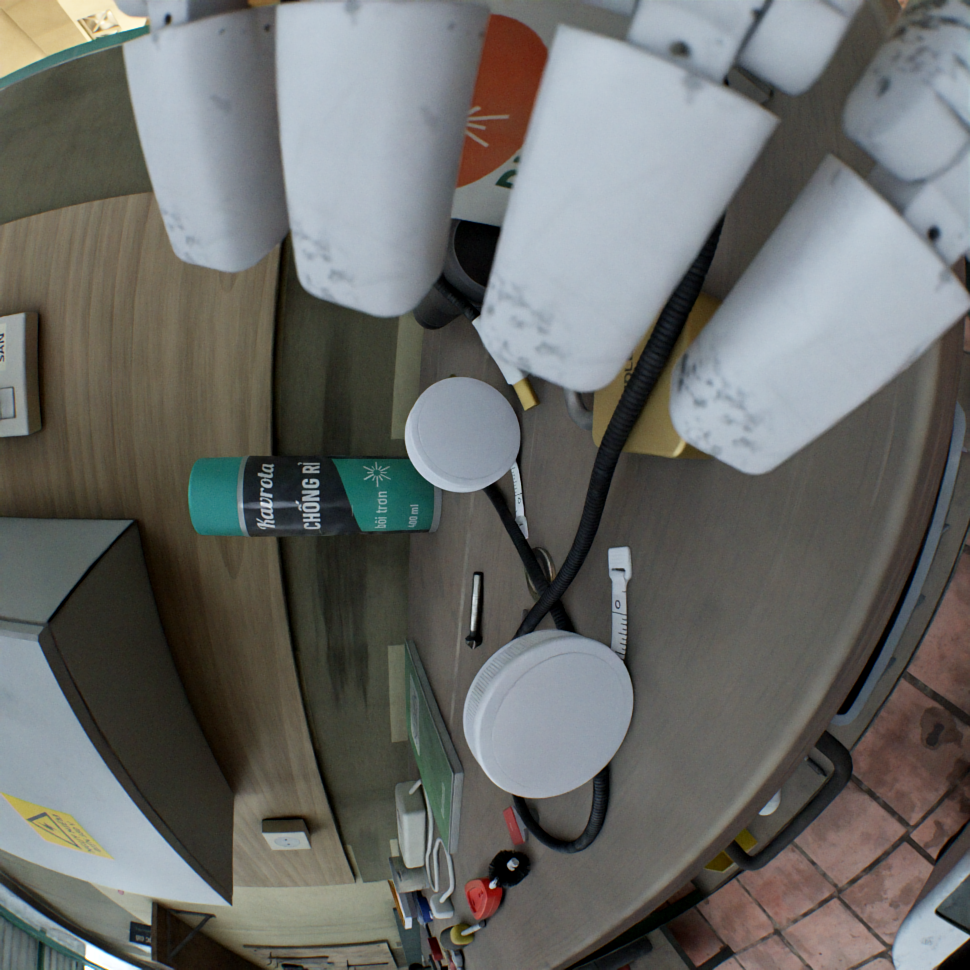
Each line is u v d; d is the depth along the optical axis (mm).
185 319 330
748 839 603
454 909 361
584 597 146
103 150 233
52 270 248
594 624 139
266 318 361
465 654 281
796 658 68
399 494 321
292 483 294
